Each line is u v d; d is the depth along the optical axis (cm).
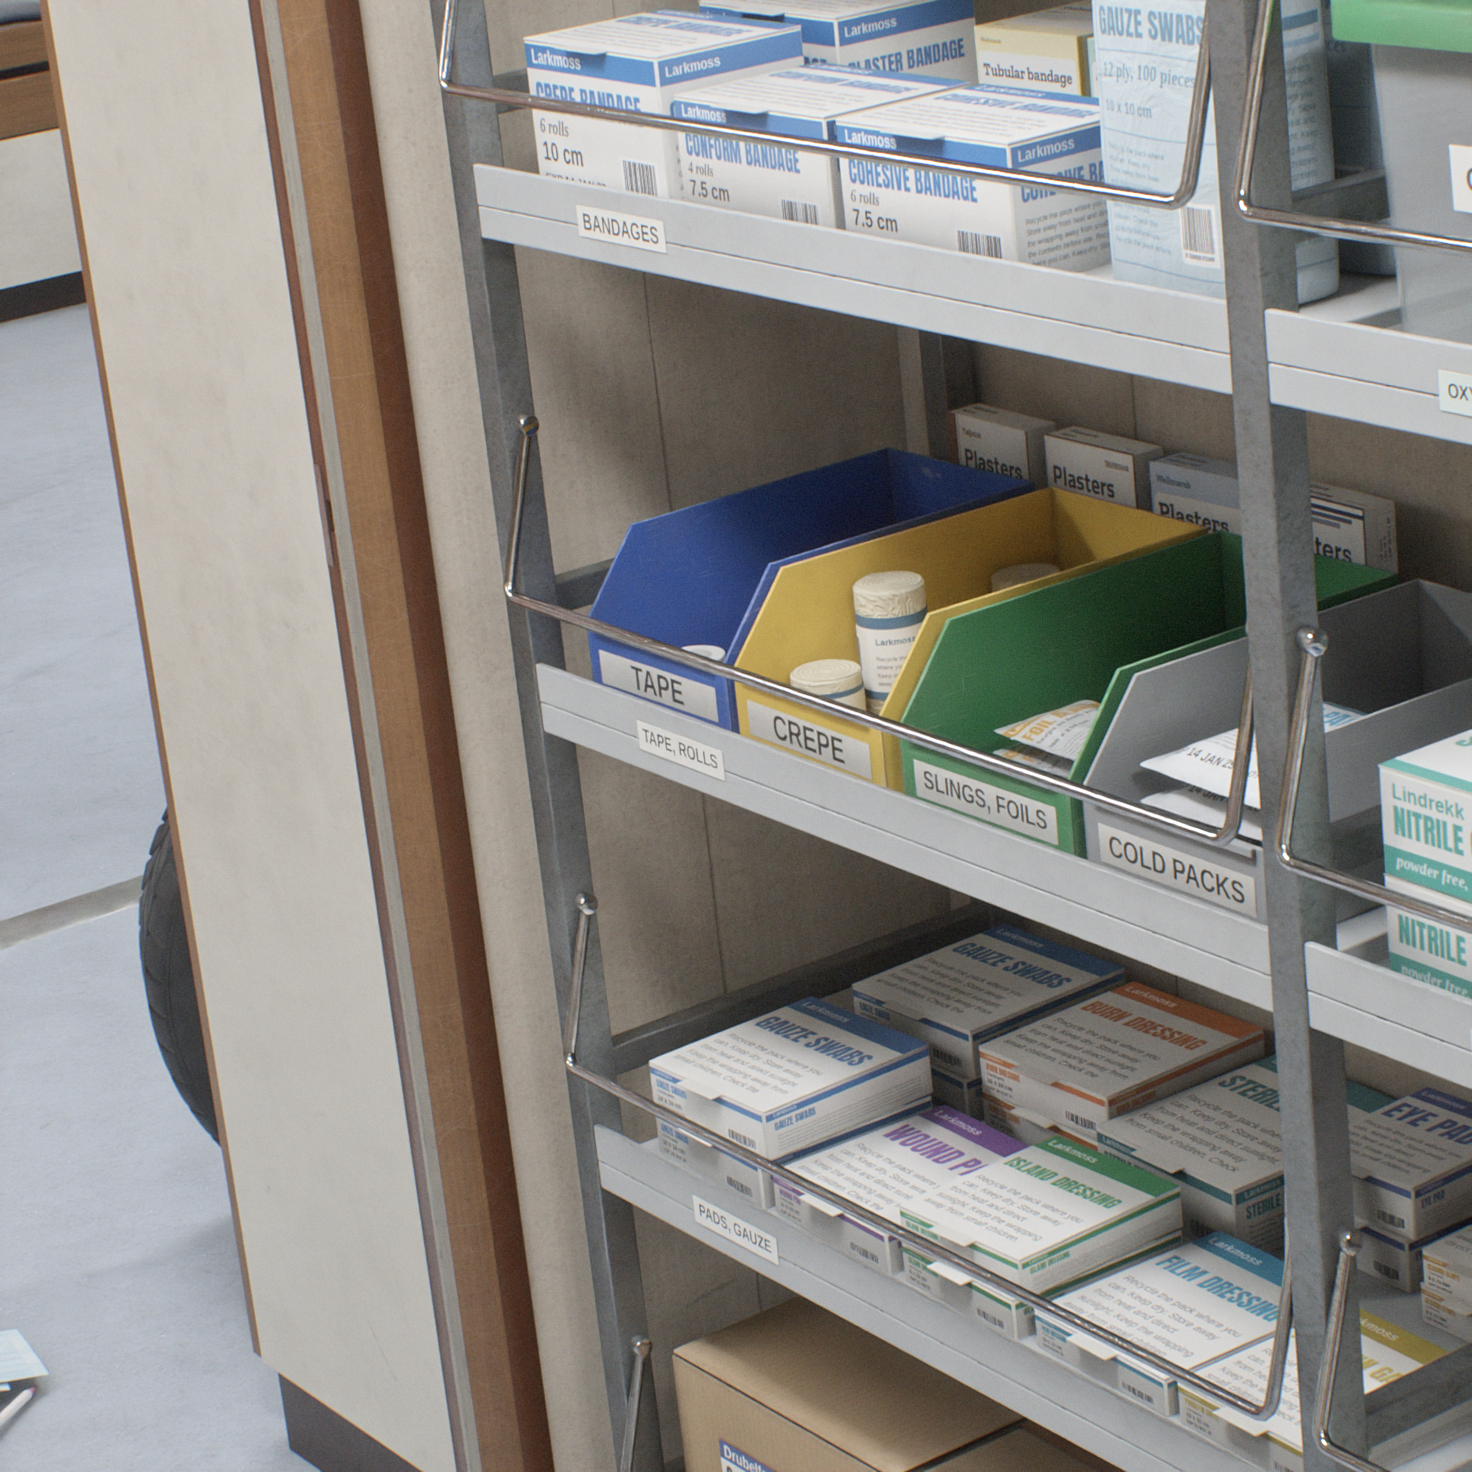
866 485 318.5
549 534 305.7
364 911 341.7
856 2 291.8
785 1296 349.4
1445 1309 278.4
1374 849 242.0
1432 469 285.7
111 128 341.4
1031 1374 276.7
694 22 290.9
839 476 316.7
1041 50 281.0
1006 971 326.8
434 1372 355.0
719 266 271.7
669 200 274.8
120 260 346.9
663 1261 340.8
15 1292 425.9
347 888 343.2
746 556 312.9
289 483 331.7
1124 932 254.1
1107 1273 287.8
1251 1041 311.7
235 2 317.0
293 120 298.0
